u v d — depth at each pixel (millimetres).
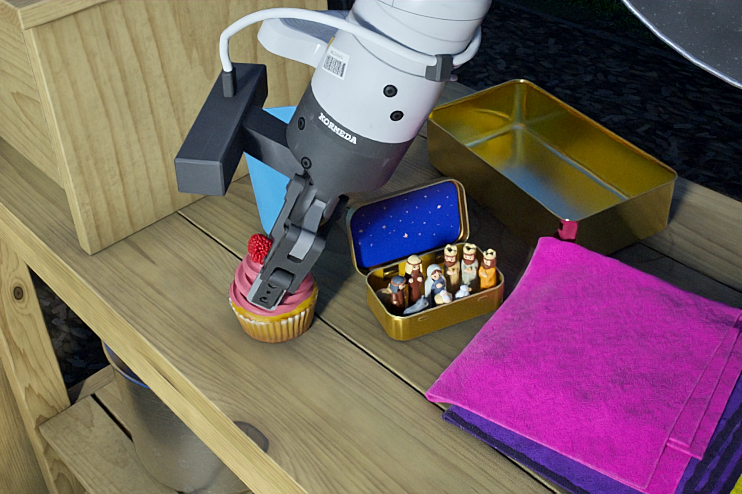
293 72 860
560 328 636
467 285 699
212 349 683
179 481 1137
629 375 597
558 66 2732
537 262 700
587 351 617
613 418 570
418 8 503
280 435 611
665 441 553
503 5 3121
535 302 666
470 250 681
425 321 667
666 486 538
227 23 787
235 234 797
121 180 777
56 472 1321
